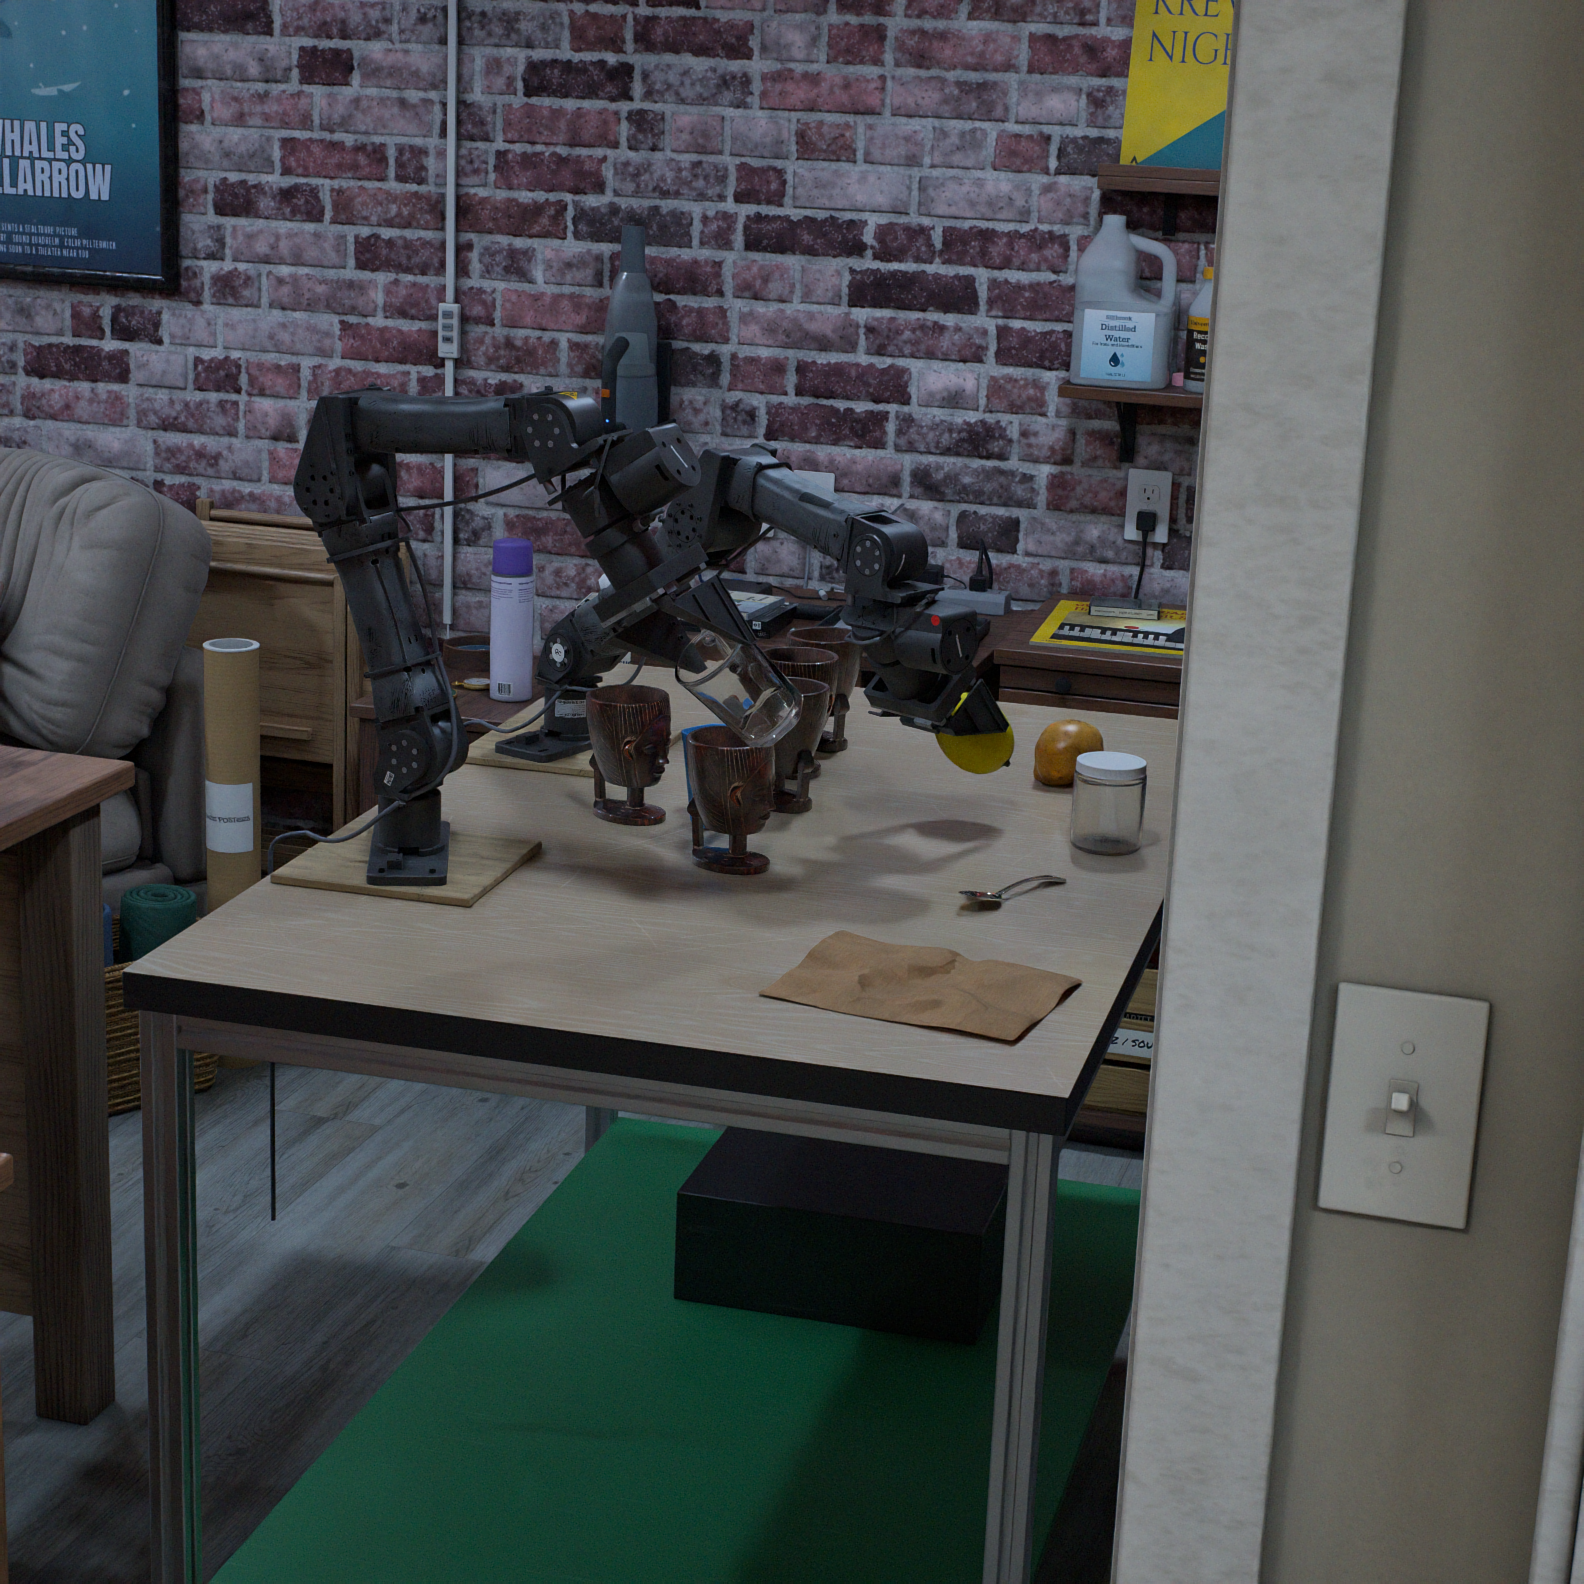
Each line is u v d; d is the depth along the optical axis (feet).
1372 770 4.319
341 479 8.838
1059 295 14.711
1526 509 4.161
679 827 9.780
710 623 8.528
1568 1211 4.400
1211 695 4.301
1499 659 4.224
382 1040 8.004
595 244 15.375
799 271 15.092
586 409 8.568
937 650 9.239
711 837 9.682
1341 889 4.378
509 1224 13.248
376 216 15.672
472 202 15.492
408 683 8.972
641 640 8.755
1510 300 4.096
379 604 8.955
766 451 9.868
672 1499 9.430
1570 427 4.115
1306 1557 4.668
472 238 15.566
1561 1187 4.394
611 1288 10.931
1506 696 4.235
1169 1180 4.511
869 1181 10.912
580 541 15.799
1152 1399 4.612
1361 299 4.097
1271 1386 4.548
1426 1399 4.541
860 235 14.936
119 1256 12.752
